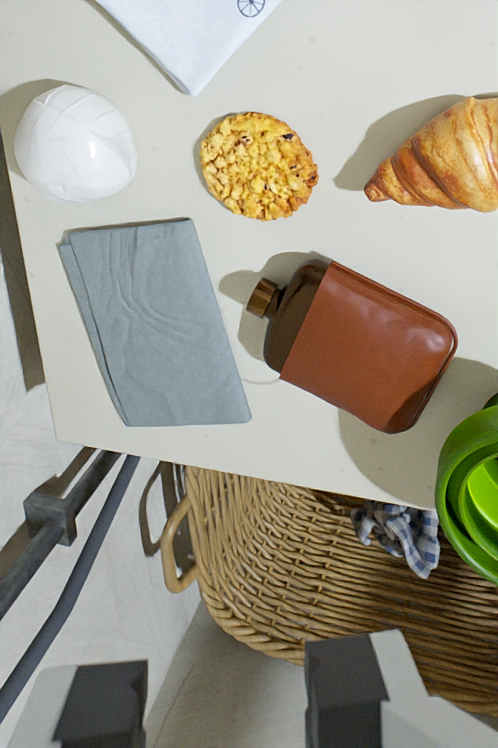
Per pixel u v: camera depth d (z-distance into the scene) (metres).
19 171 0.493
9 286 0.619
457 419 0.444
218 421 0.488
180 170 0.455
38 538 0.611
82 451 0.728
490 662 0.800
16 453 0.630
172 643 0.930
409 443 0.459
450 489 0.393
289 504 0.991
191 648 0.948
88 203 0.483
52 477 0.680
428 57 0.389
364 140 0.413
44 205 0.494
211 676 0.911
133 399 0.504
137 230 0.465
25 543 0.643
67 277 0.505
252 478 0.942
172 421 0.500
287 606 0.873
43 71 0.465
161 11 0.412
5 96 0.479
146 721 0.863
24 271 0.638
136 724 0.083
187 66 0.414
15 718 0.633
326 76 0.409
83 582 0.573
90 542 0.598
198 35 0.408
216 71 0.410
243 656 0.934
